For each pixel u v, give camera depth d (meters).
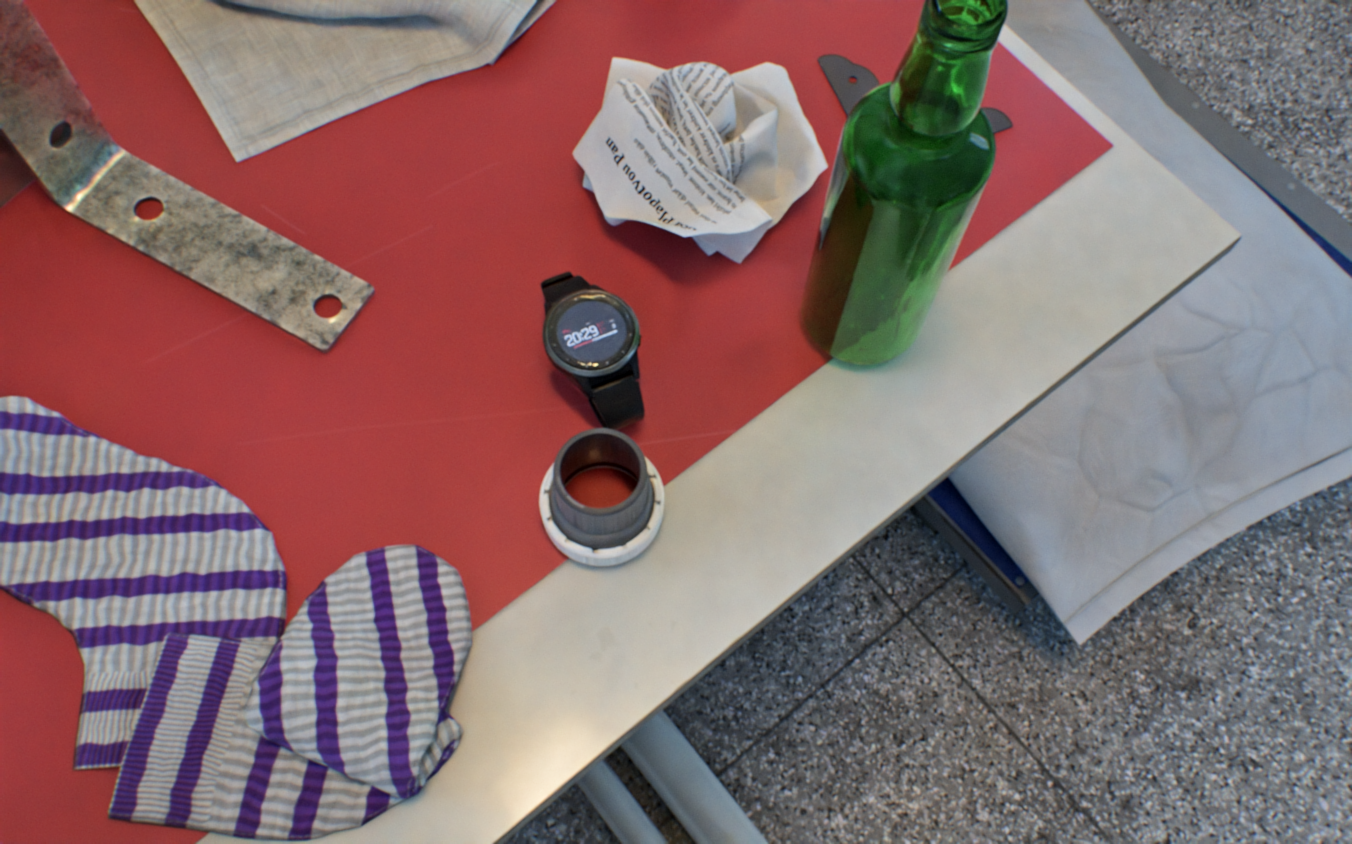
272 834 0.560
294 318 0.650
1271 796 1.302
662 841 1.222
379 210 0.680
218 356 0.645
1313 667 1.352
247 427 0.632
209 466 0.624
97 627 0.588
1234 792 1.302
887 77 0.724
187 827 0.561
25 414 0.610
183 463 0.624
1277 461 1.269
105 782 0.569
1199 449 1.251
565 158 0.697
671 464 0.633
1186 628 1.361
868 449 0.642
